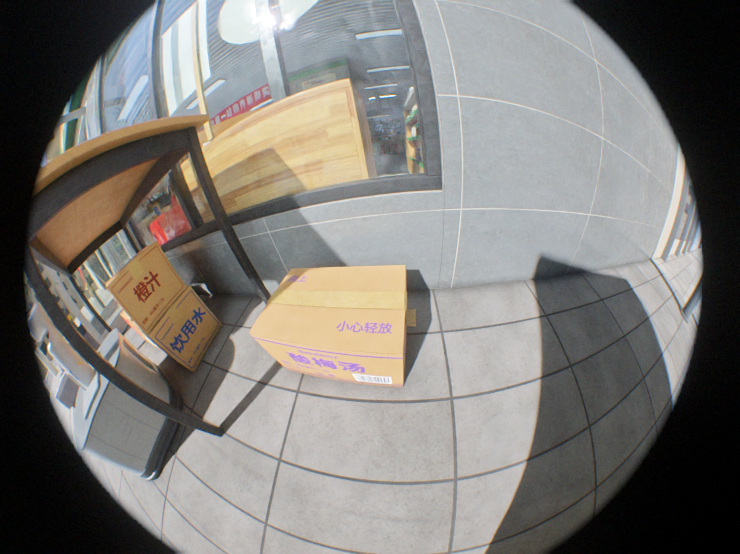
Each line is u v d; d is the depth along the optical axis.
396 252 0.565
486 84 0.234
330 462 0.265
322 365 0.381
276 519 0.126
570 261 0.475
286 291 0.455
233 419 0.341
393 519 0.139
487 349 0.417
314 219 0.523
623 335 0.201
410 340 0.502
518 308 0.486
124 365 0.192
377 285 0.420
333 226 0.532
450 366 0.412
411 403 0.360
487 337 0.446
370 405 0.373
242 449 0.272
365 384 0.420
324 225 0.533
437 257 0.559
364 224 0.519
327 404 0.386
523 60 0.148
